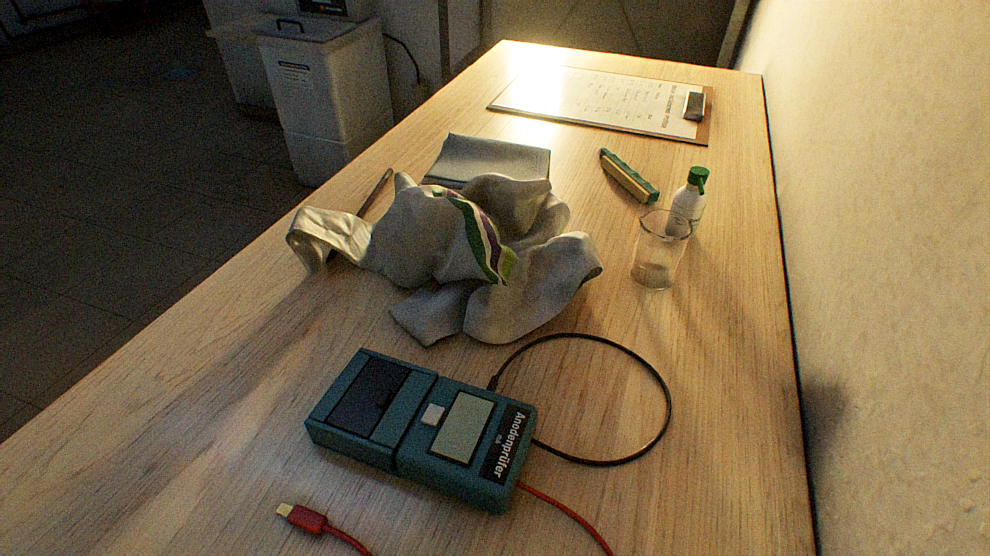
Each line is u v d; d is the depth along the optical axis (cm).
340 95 185.6
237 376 35.6
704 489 30.0
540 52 93.2
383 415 31.4
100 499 28.8
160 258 180.3
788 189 52.9
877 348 27.4
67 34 366.9
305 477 30.1
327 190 54.8
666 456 31.6
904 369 24.5
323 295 42.1
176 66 331.5
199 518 28.1
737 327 40.3
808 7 65.9
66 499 28.8
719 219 52.1
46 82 305.5
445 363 36.9
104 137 251.5
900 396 24.2
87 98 288.2
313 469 30.5
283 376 35.7
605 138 66.1
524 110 71.6
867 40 41.3
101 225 194.8
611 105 73.5
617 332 39.6
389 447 29.0
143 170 227.5
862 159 36.0
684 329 40.0
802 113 55.4
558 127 68.4
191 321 39.6
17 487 29.3
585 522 28.0
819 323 35.9
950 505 19.3
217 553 26.8
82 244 185.5
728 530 28.2
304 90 186.2
